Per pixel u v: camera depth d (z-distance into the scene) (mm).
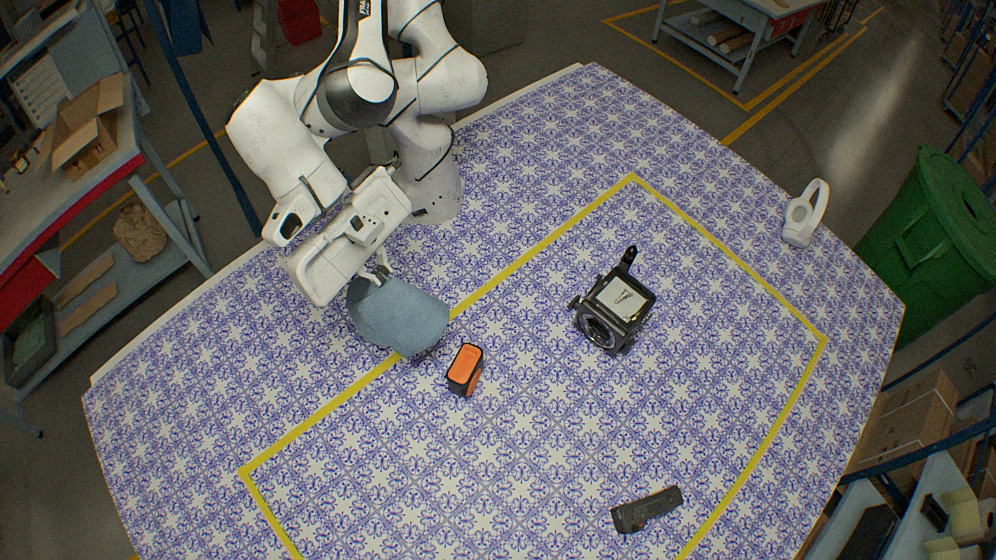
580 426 782
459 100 759
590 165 1137
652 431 776
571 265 970
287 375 814
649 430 777
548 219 1036
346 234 528
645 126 1238
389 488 711
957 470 593
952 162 1199
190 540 608
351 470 724
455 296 922
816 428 760
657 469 736
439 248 985
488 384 824
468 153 1148
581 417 792
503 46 2751
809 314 911
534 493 715
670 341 876
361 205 580
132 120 1066
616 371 841
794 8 2142
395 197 616
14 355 1193
